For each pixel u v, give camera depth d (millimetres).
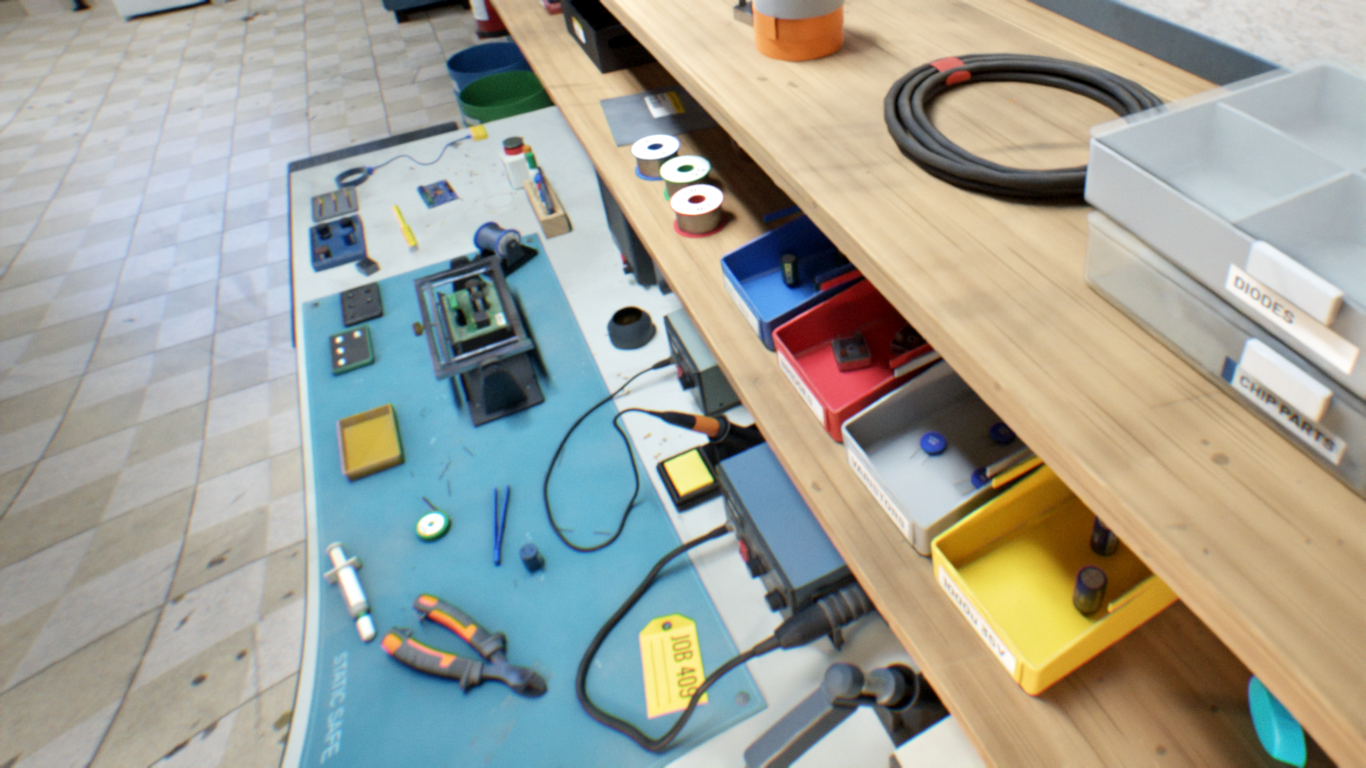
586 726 850
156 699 1636
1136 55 582
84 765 1590
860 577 581
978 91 543
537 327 1396
